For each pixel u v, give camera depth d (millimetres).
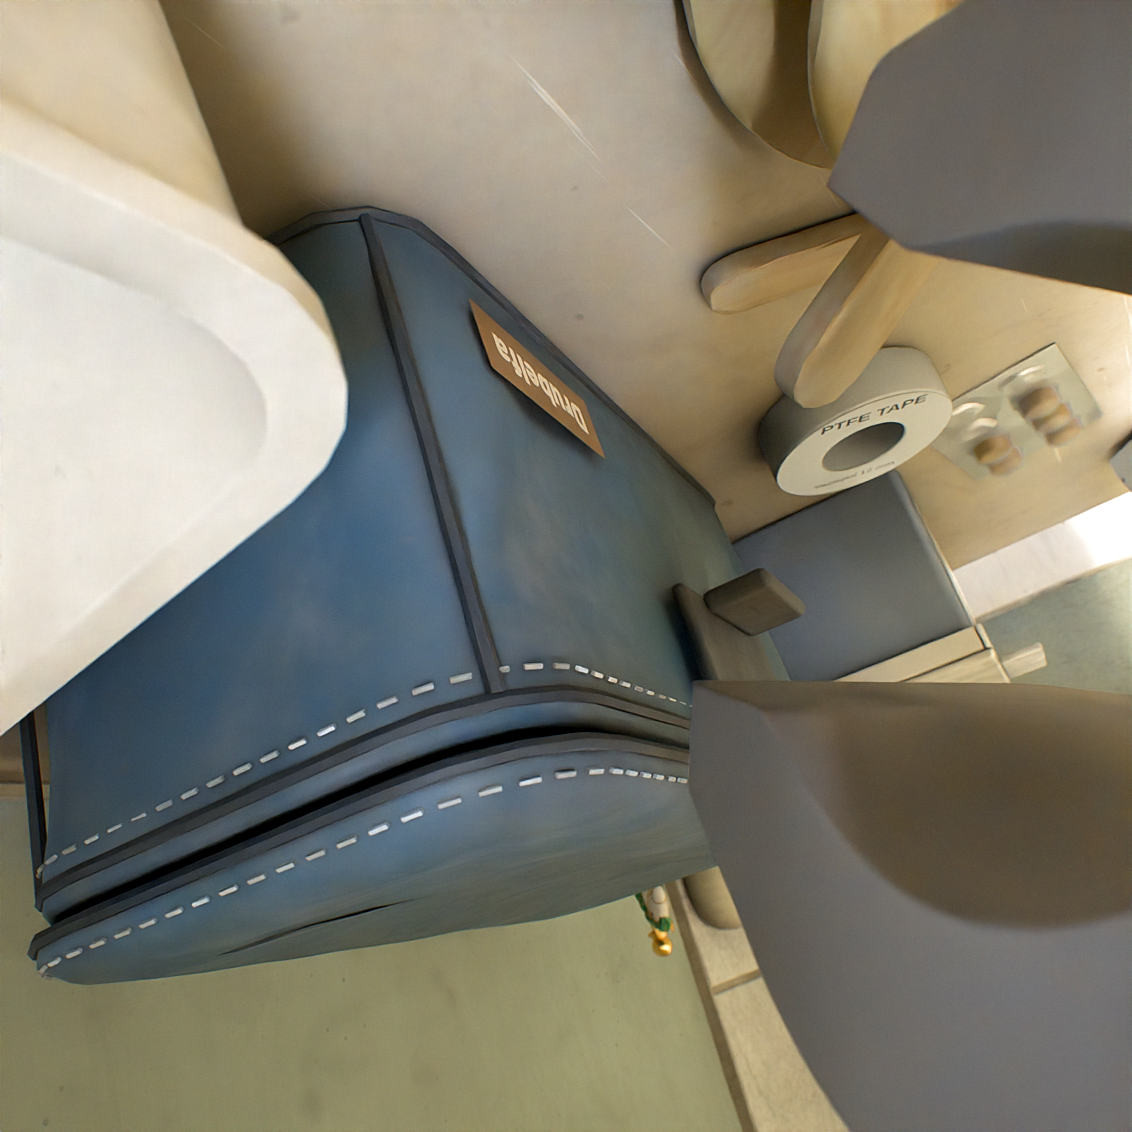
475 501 154
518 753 133
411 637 143
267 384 79
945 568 370
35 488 113
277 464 90
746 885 104
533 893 256
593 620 172
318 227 176
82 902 164
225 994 309
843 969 82
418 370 162
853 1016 80
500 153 180
